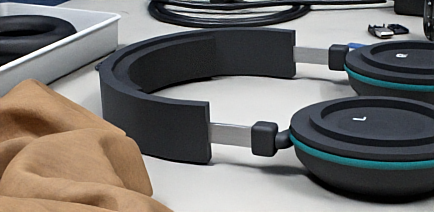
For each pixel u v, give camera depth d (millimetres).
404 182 428
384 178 428
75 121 424
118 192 348
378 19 786
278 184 464
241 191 457
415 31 746
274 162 491
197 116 478
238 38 628
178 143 488
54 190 350
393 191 435
